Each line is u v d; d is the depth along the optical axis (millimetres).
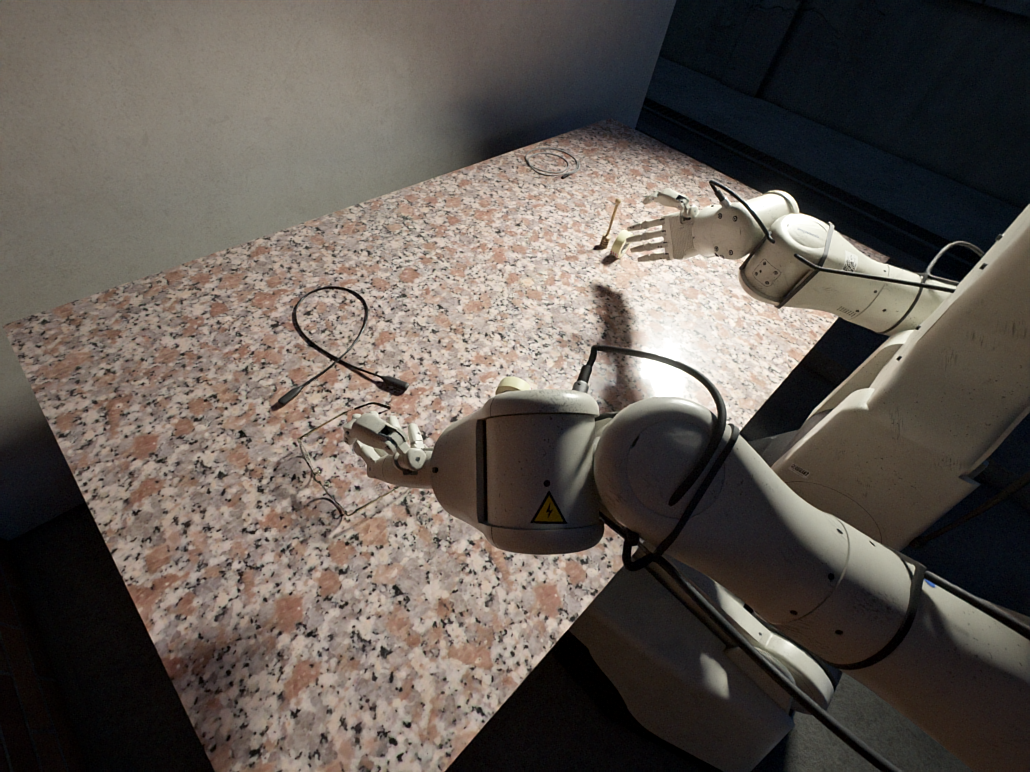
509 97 1348
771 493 250
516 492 263
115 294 745
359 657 477
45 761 838
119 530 527
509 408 268
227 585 505
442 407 682
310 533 549
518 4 1173
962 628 246
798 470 552
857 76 3316
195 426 617
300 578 517
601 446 256
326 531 552
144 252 950
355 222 937
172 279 780
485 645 497
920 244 2604
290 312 764
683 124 3250
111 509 540
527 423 266
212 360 687
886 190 2991
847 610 247
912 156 3314
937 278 552
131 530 528
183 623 478
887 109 3288
